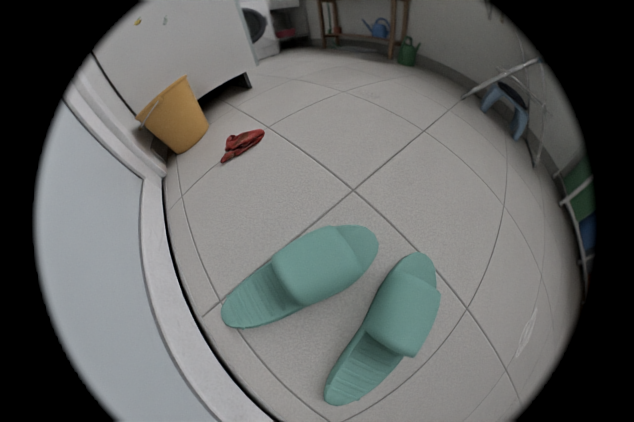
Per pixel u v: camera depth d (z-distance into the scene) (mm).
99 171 103
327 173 285
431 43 418
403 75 505
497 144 287
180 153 410
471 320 149
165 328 129
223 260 244
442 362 133
